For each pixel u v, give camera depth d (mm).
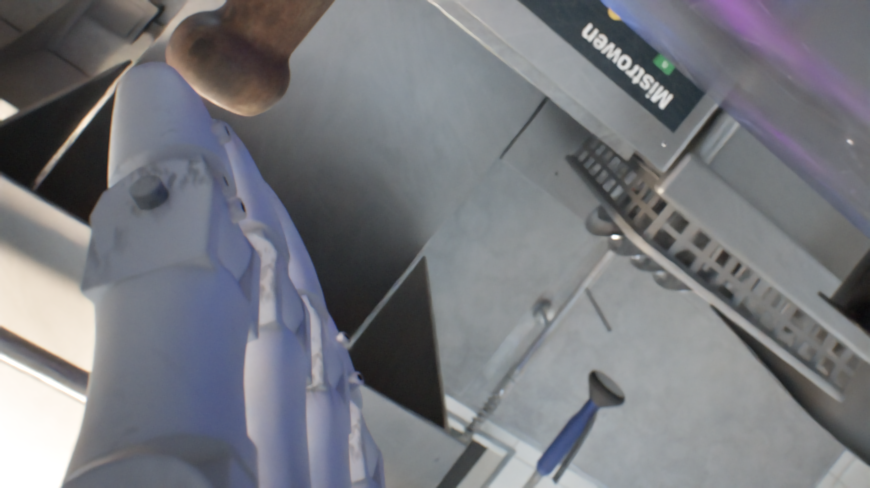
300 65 1498
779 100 511
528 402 1835
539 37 928
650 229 1148
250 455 68
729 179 1198
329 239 1579
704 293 1170
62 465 866
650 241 1143
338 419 109
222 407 66
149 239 76
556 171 1714
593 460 1915
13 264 813
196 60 190
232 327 75
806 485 2109
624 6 640
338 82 1523
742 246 1084
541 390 1838
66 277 829
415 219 1618
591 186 1367
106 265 74
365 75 1533
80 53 1444
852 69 330
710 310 1894
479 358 1779
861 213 708
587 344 1846
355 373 135
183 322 70
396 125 1569
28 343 780
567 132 1705
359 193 1577
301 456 86
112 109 1427
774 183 1222
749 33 407
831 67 351
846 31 293
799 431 2066
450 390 1775
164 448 61
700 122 1007
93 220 79
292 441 85
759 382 2000
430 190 1615
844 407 1410
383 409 954
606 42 947
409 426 967
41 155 1286
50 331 835
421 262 1612
